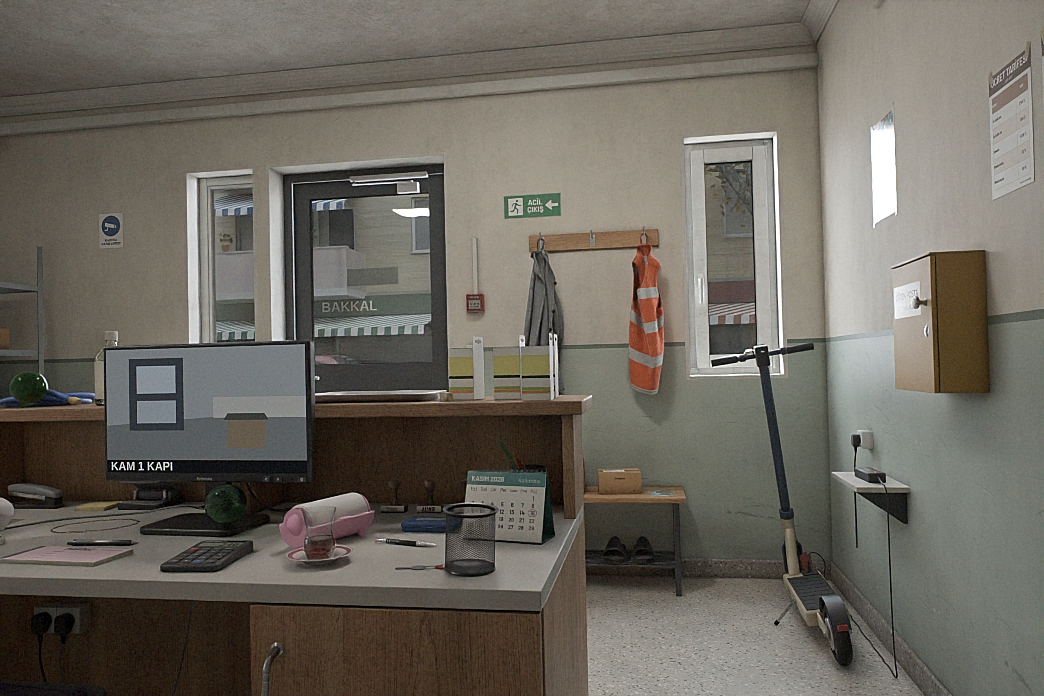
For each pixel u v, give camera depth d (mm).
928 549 2394
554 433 1792
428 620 1141
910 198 2473
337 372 4370
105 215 4415
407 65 4071
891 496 2595
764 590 3570
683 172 3869
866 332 3021
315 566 1280
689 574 3822
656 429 3871
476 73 4049
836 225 3461
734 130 3830
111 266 4406
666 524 3856
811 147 3766
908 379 2142
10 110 4510
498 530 1426
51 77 4180
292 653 1176
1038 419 1686
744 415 3800
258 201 4258
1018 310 1765
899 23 2533
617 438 3904
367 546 1414
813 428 3744
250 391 1600
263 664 1184
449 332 4062
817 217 3756
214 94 4298
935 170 2251
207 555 1304
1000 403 1869
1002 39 1808
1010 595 1843
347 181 4377
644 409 3883
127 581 1225
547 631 1166
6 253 4525
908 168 2484
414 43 3851
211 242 4445
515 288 4005
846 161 3256
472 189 4052
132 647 1968
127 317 4384
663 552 3796
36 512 1846
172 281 4340
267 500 1818
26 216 4506
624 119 3923
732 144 3947
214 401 1617
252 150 4269
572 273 3956
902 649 2640
